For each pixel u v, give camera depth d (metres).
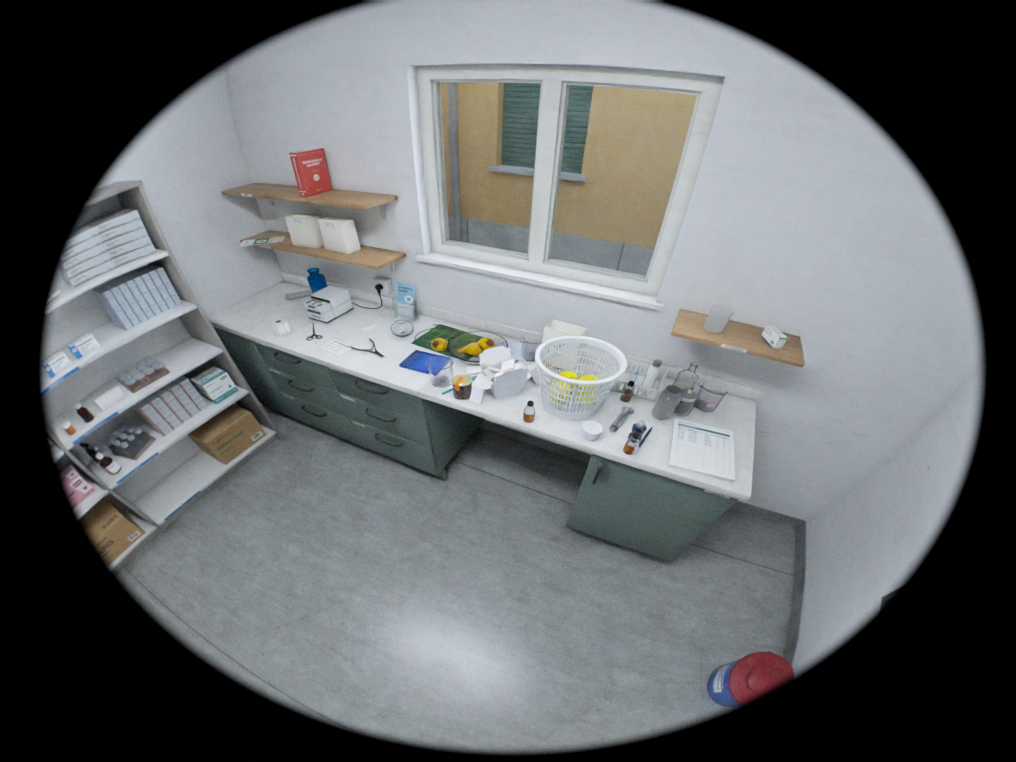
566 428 1.407
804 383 1.430
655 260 1.413
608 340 1.675
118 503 1.759
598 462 1.414
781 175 1.023
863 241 1.038
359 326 1.918
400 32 1.122
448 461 2.144
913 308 1.085
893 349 1.197
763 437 1.683
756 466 1.815
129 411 1.721
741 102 0.938
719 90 0.976
